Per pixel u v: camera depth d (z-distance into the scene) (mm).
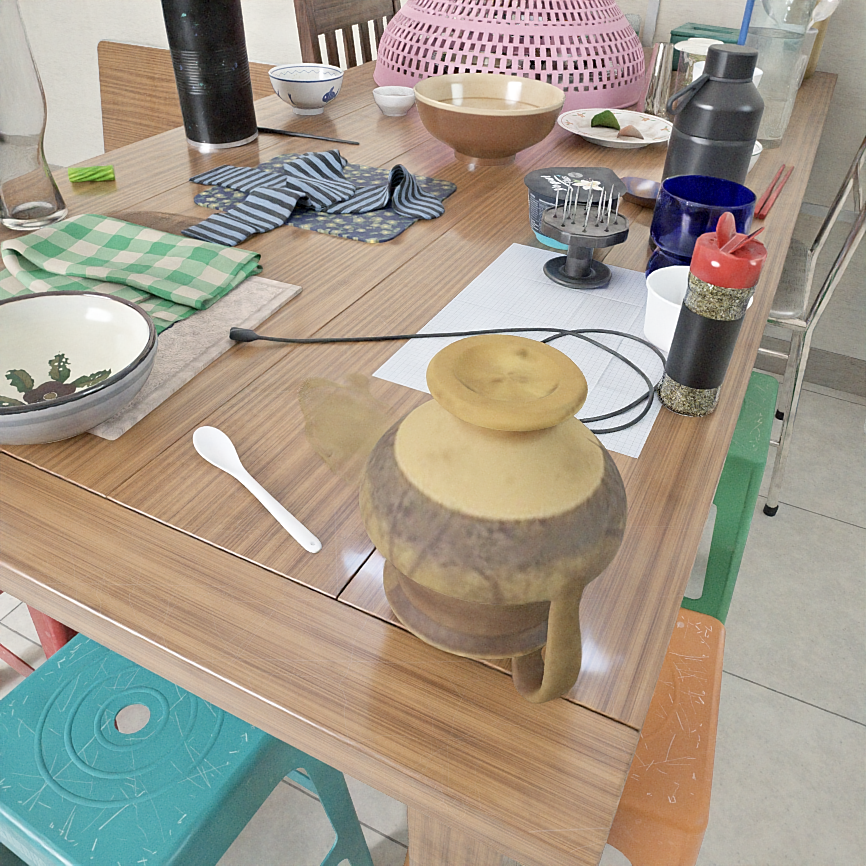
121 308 564
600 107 1243
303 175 924
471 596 315
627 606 417
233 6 941
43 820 602
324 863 835
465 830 341
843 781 1122
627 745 351
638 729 359
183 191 897
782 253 814
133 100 2442
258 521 460
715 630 781
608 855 1028
